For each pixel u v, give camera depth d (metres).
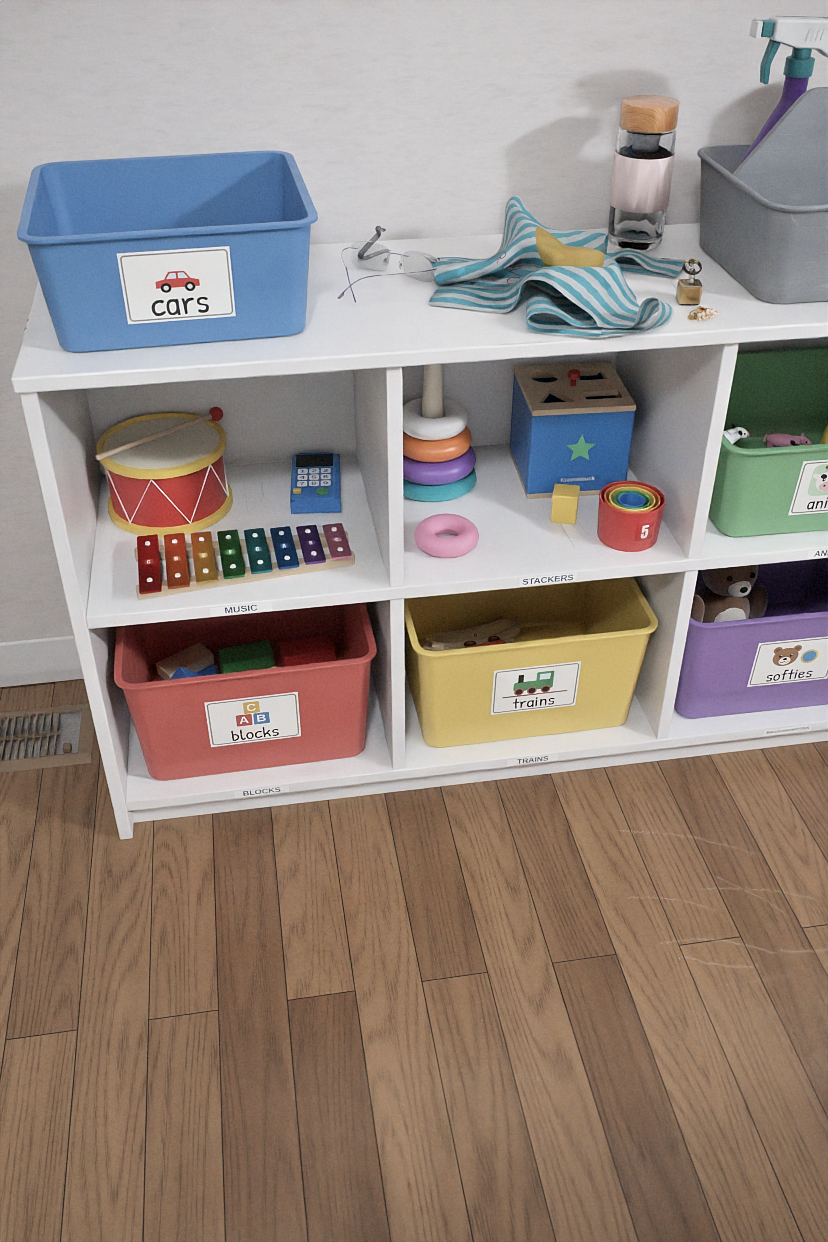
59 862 1.564
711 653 1.604
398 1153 1.235
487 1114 1.271
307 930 1.472
